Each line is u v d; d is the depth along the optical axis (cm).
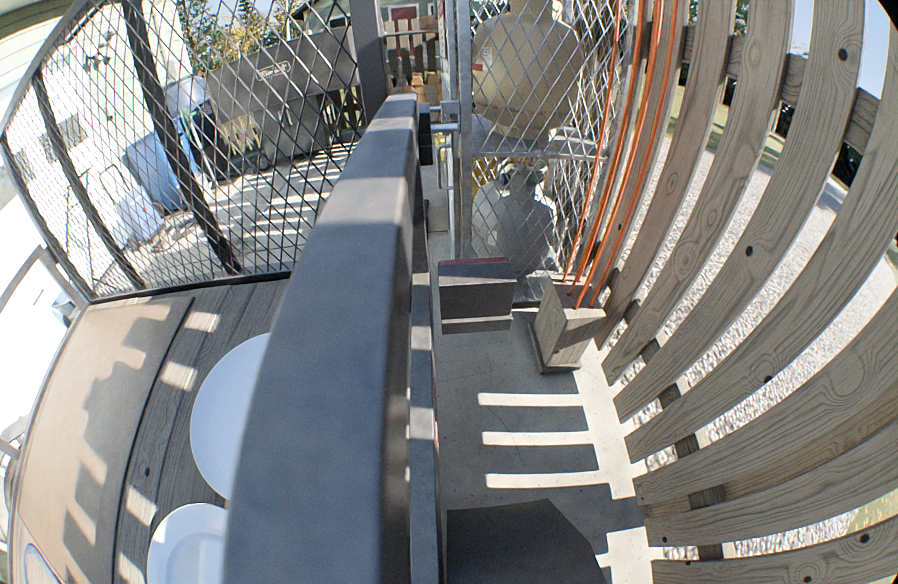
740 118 24.8
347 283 8.7
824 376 15.1
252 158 277.7
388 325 7.7
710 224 38.5
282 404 6.2
